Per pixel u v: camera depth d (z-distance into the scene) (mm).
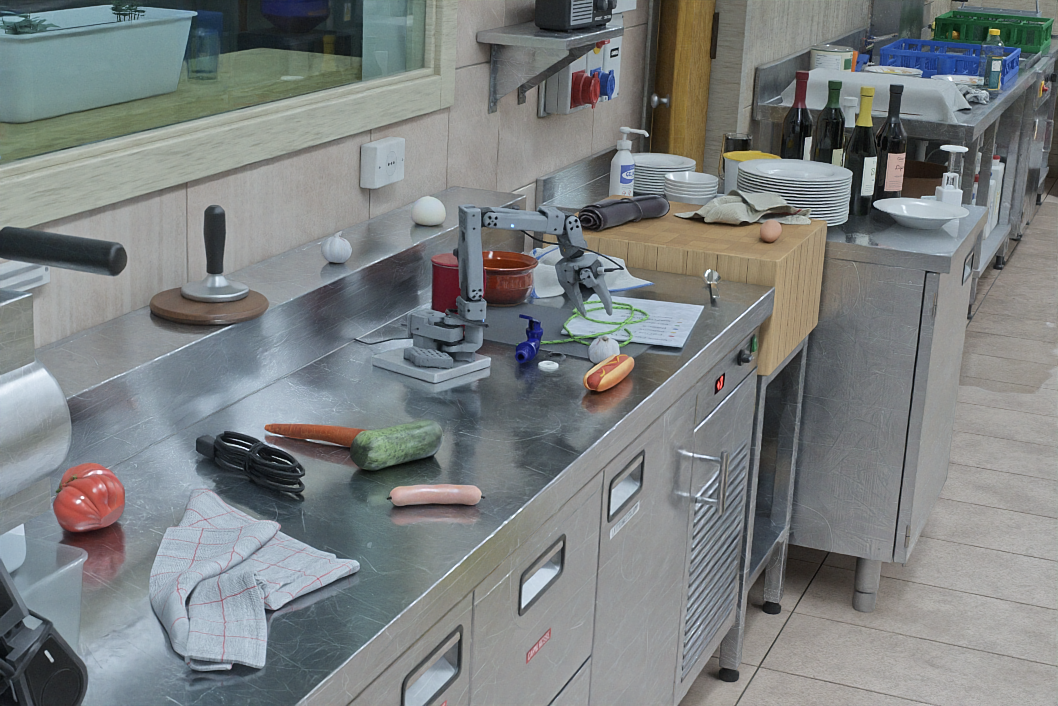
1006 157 7442
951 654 3814
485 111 3661
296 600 1875
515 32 3566
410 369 2670
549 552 2355
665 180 3944
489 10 3600
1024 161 7418
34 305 2308
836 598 4074
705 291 3286
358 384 2624
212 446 2259
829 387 3863
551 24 3615
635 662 2867
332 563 1950
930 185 6184
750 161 3980
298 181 2940
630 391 2657
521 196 3478
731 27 5549
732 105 5612
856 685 3649
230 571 1912
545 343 2873
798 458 3933
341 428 2347
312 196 2995
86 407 2166
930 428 3958
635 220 3628
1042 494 4820
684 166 4129
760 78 5790
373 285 2890
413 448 2284
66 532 2024
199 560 1937
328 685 1708
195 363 2395
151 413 2309
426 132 3397
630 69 4535
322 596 1888
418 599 1895
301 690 1679
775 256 3380
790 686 3630
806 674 3687
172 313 2470
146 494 2151
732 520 3379
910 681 3679
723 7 5542
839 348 3831
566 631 2483
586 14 3667
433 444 2308
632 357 2831
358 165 3142
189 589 1812
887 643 3852
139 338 2386
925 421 3852
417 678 1976
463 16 3480
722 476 3055
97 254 1471
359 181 3155
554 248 3236
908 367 3783
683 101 4516
